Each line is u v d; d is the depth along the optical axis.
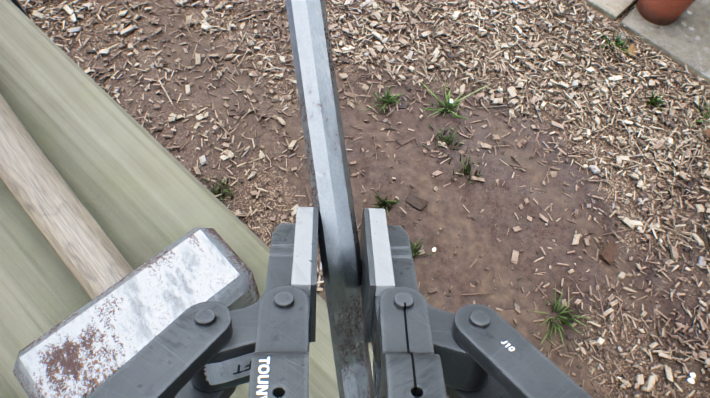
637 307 1.161
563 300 1.149
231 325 0.138
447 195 1.245
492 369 0.133
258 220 1.176
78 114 0.342
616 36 1.526
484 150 1.309
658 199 1.273
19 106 0.341
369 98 1.353
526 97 1.387
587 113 1.394
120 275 0.268
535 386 0.127
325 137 0.176
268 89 1.349
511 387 0.129
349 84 1.362
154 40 1.389
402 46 1.434
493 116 1.359
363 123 1.318
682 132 1.389
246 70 1.365
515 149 1.318
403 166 1.270
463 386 0.147
